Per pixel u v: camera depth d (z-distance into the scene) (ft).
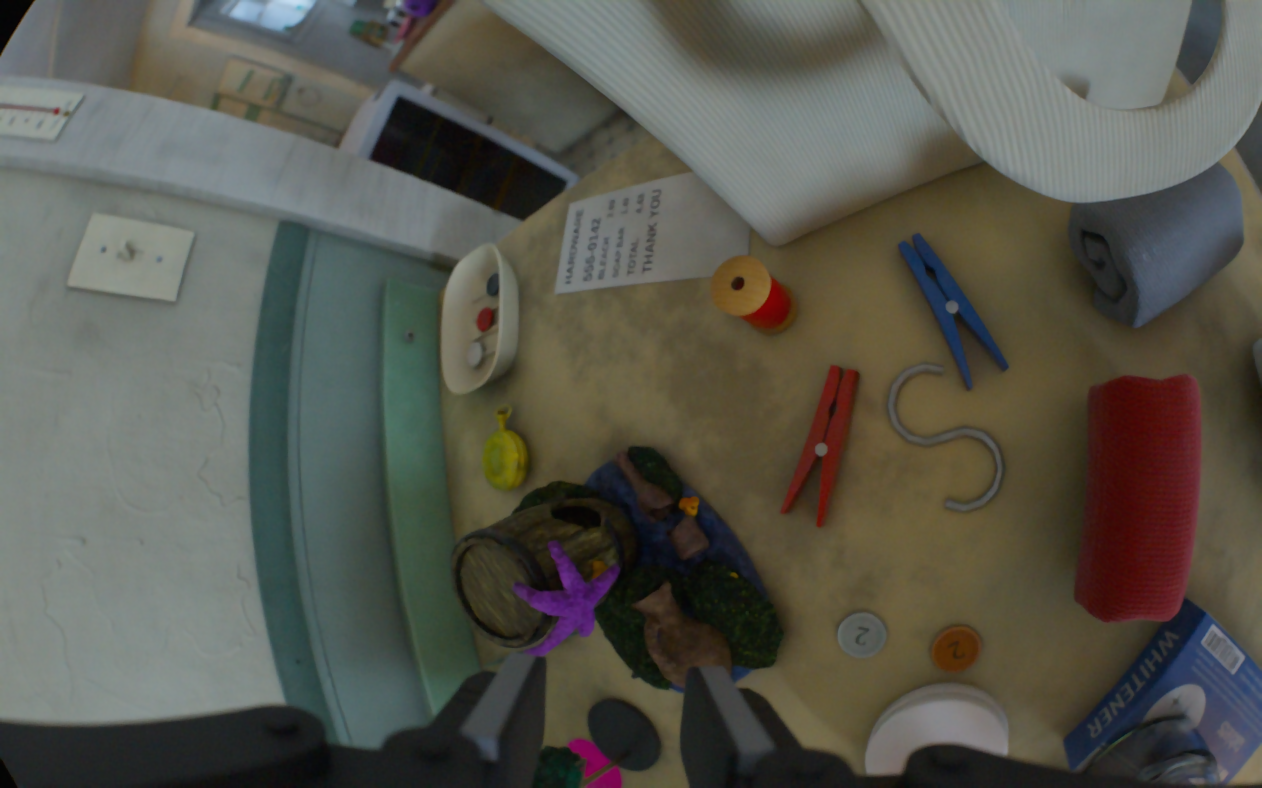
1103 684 0.351
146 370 0.625
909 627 0.565
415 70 3.740
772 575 0.705
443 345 1.209
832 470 0.637
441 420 1.320
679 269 0.858
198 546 0.664
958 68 0.172
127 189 0.543
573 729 0.928
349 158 1.179
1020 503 0.494
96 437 0.478
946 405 0.574
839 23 0.333
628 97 0.387
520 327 1.128
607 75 0.355
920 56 0.175
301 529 0.913
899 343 0.621
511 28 3.588
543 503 0.757
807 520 0.682
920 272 0.576
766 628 0.645
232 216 0.865
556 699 0.966
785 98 0.430
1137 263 0.291
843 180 0.582
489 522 1.144
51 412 0.363
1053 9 0.237
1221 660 0.174
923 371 0.590
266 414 0.890
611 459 0.919
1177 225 0.243
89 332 0.476
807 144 0.510
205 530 0.692
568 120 5.201
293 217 1.017
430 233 1.431
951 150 0.511
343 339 1.150
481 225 1.649
